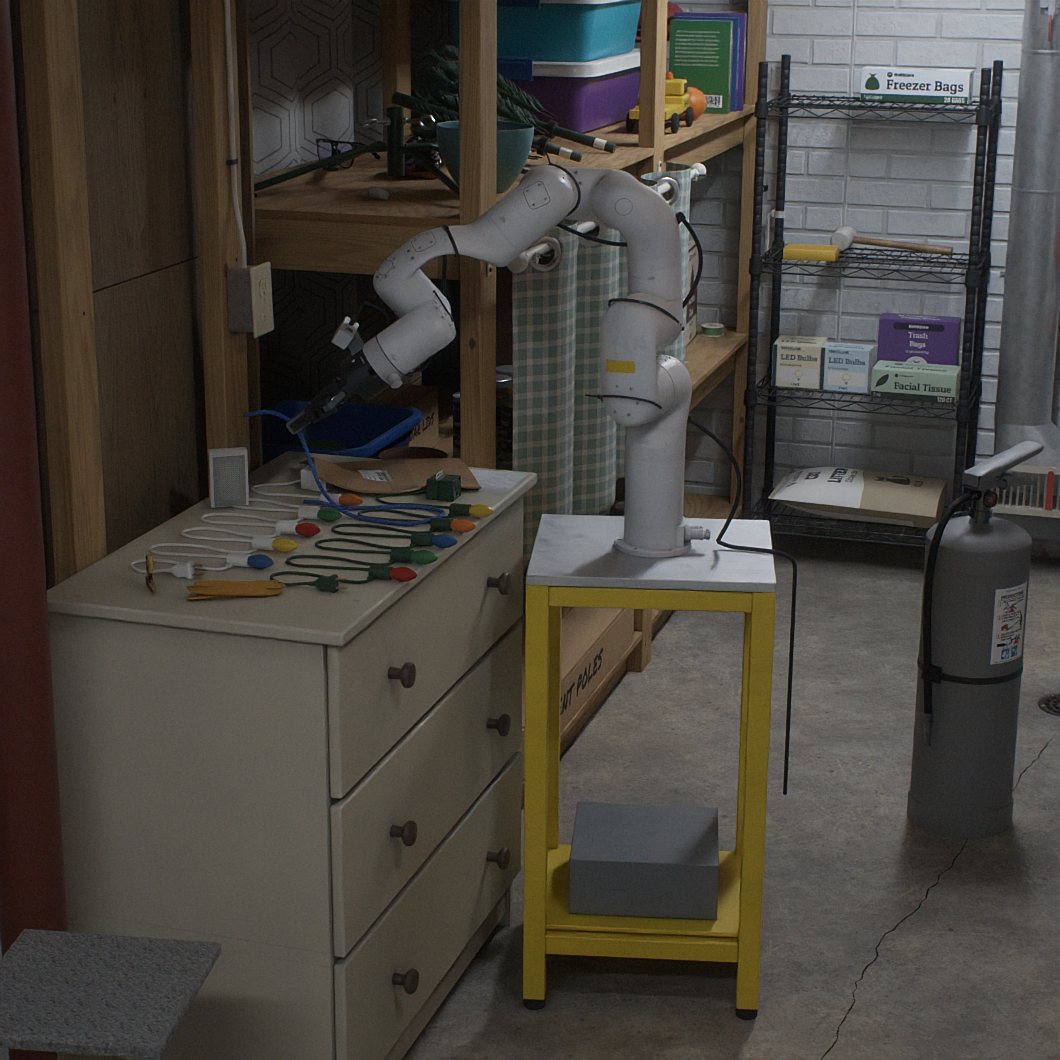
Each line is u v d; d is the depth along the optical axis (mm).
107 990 2503
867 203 5755
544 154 4267
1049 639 5216
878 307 5825
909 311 5801
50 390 2904
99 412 3130
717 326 5806
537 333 3664
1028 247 5487
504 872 3590
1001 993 3503
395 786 3015
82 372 2934
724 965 3590
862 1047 3334
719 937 3400
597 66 4778
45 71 2773
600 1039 3352
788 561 5829
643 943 3389
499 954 3623
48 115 2789
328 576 2879
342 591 2881
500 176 3810
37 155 2811
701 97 5193
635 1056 3303
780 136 5728
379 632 2892
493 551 3359
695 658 5066
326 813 2814
